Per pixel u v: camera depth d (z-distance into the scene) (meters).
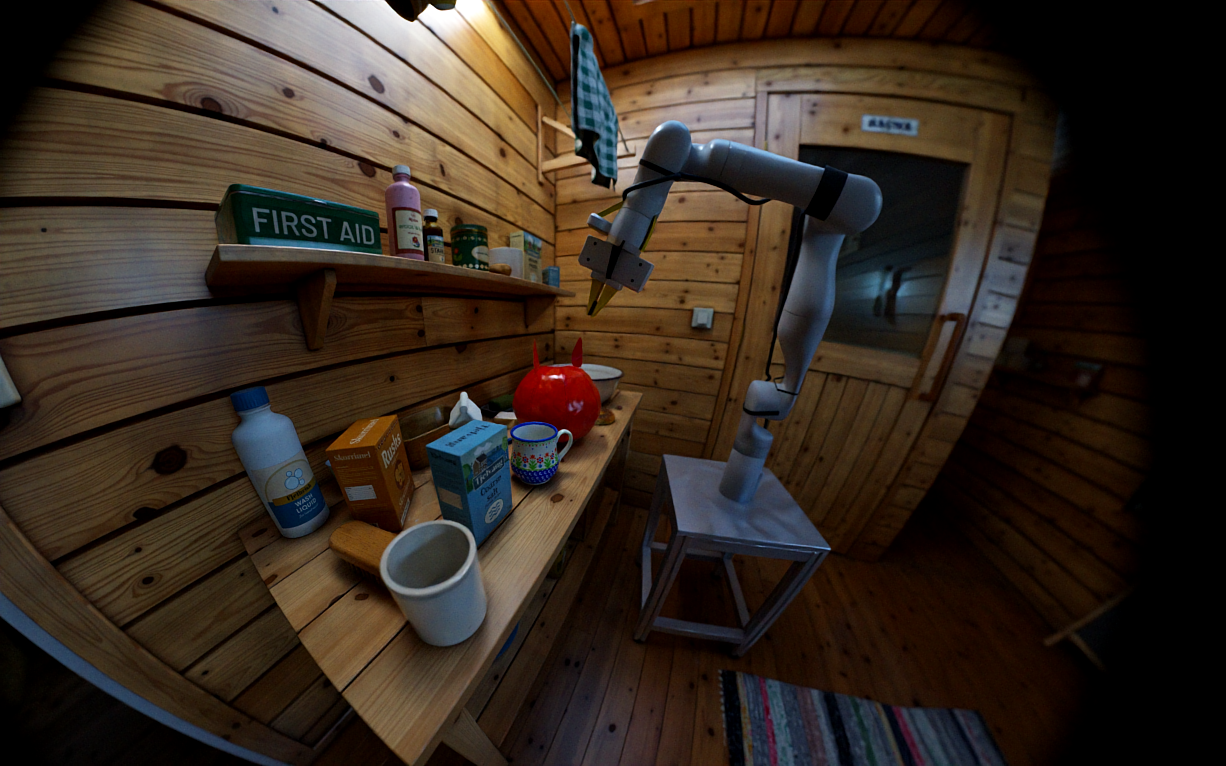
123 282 0.172
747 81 0.564
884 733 0.405
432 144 0.499
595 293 0.495
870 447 0.844
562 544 0.389
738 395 1.051
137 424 0.215
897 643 0.613
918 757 0.321
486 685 0.536
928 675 0.484
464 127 0.554
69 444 0.151
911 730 0.381
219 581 0.320
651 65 0.660
